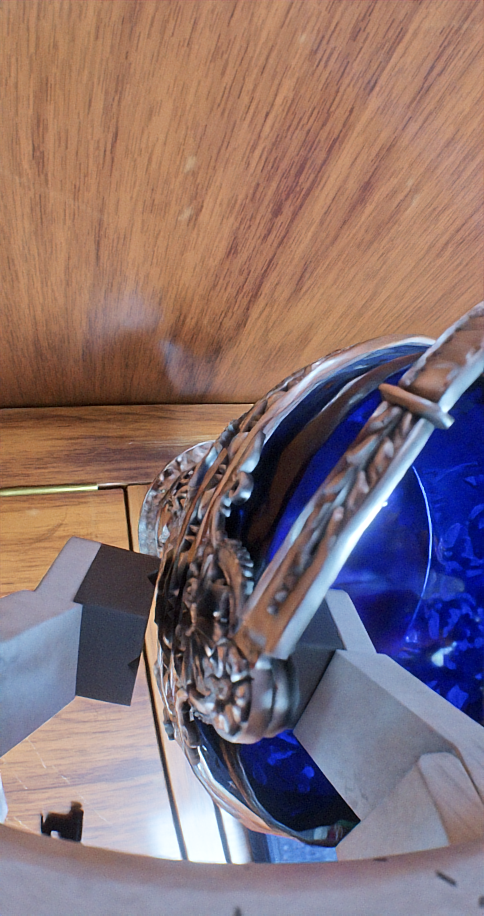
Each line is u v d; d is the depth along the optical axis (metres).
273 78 0.119
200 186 0.162
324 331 0.287
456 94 0.126
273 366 0.322
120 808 0.207
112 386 0.305
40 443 0.290
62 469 0.288
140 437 0.319
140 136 0.134
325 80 0.121
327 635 0.051
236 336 0.276
